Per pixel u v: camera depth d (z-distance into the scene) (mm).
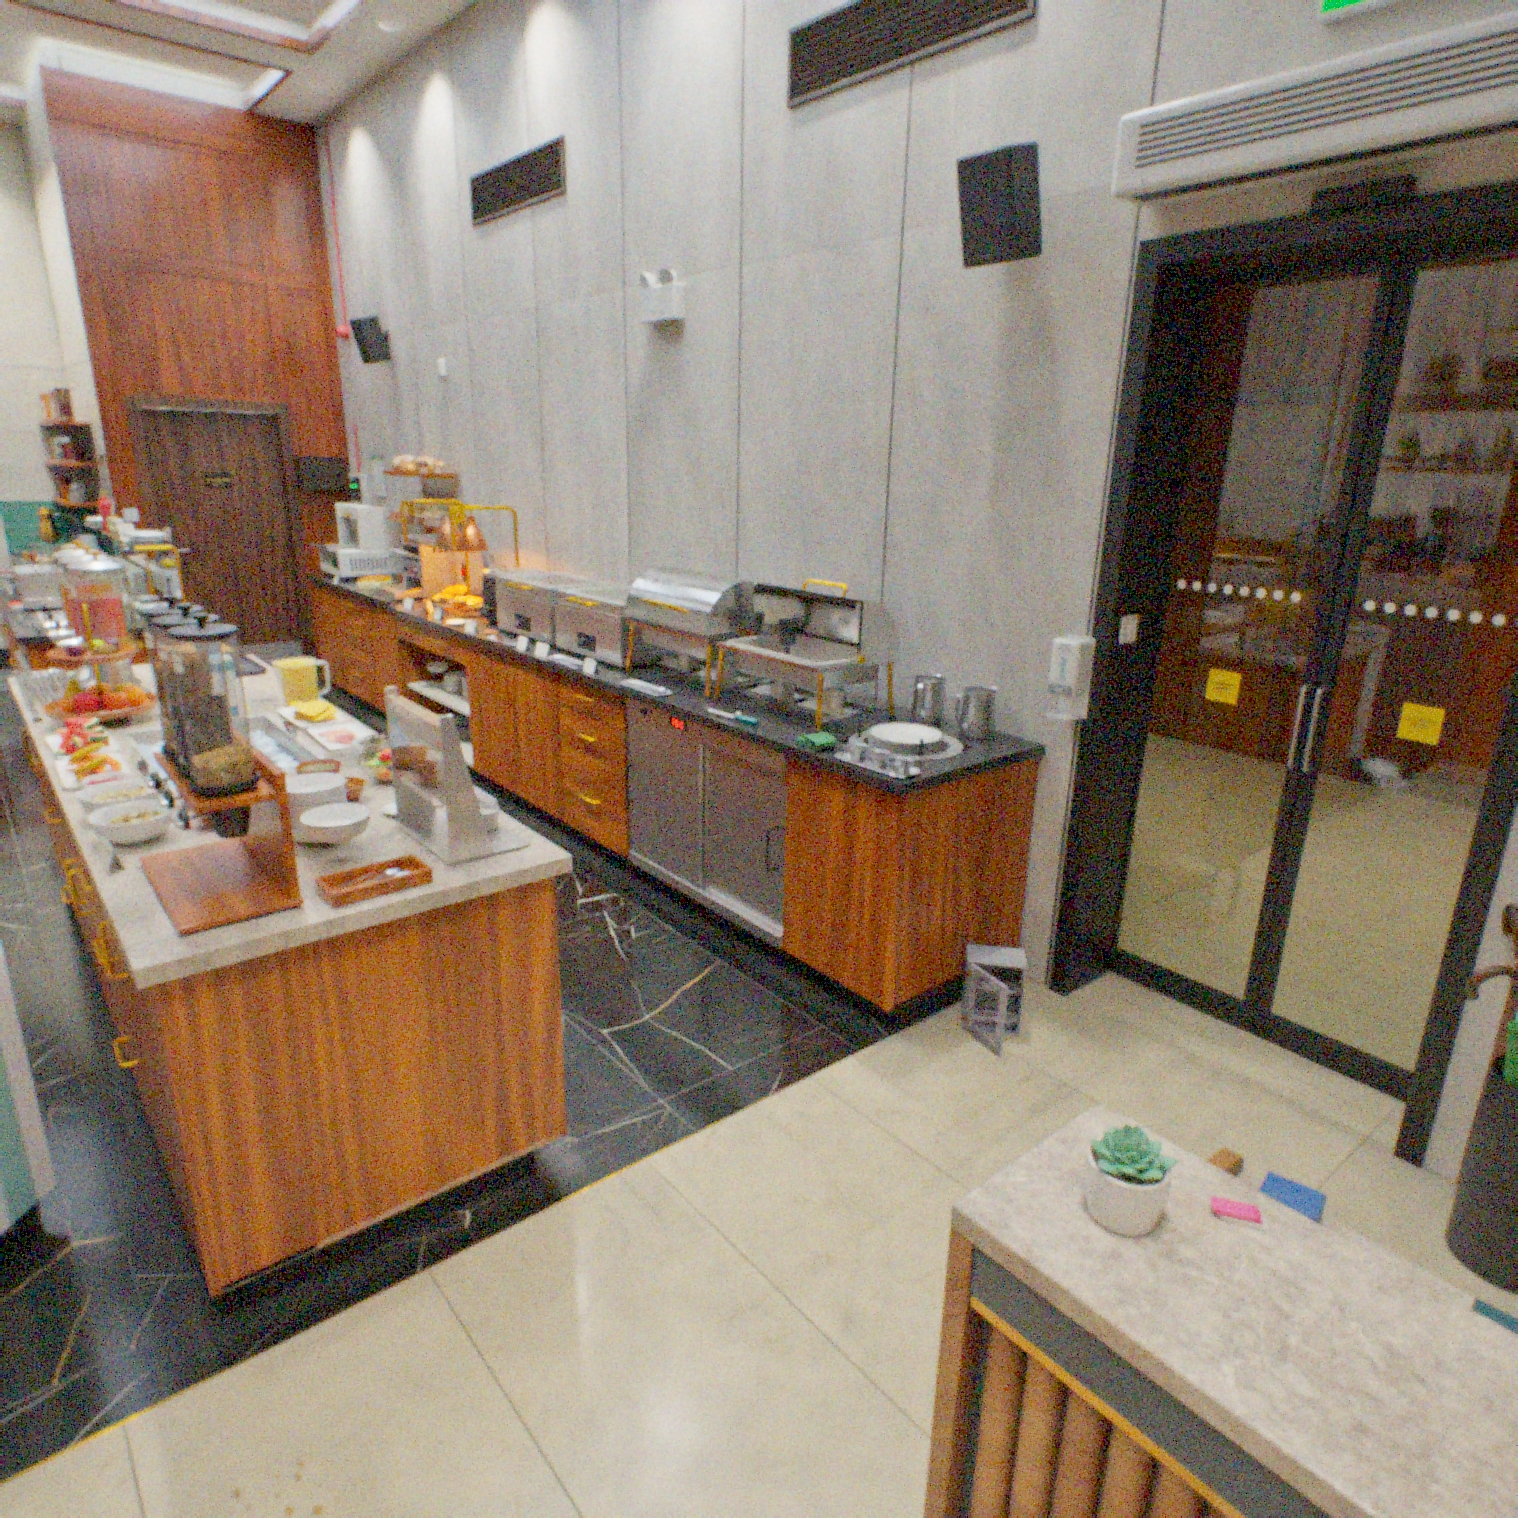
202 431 7674
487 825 2459
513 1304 2196
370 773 2918
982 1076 3050
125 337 7166
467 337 6245
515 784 5148
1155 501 3110
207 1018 1933
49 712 3246
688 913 4090
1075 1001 3490
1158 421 3011
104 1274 2253
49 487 8428
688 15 4156
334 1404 1959
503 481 6209
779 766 3415
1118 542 3054
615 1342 2108
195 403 7517
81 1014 3270
